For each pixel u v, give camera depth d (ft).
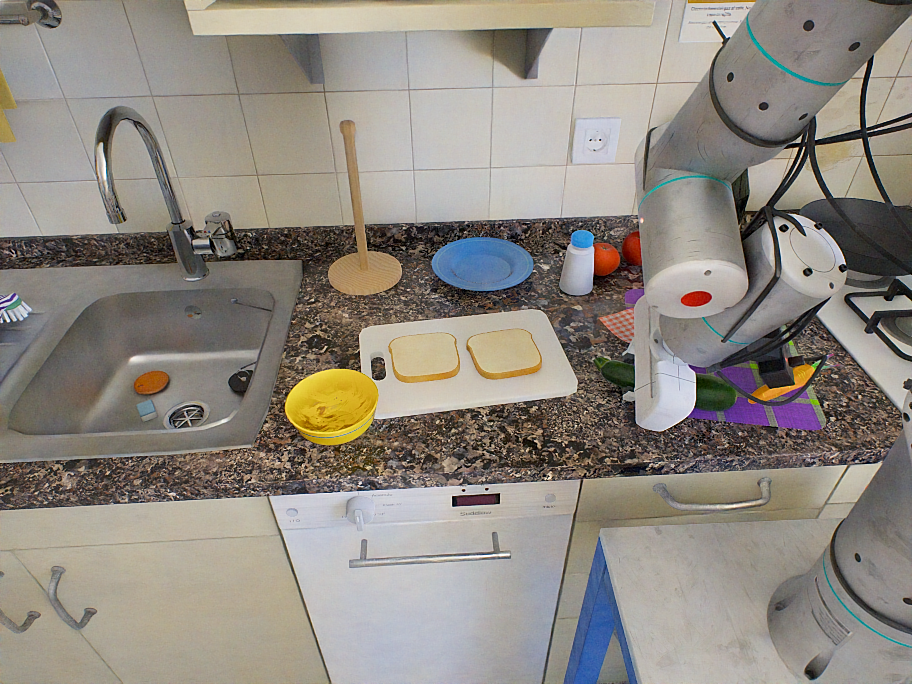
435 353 3.068
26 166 3.678
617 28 3.393
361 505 2.738
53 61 3.325
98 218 3.918
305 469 2.592
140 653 3.678
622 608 2.297
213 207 3.918
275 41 3.329
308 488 2.585
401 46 3.384
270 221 4.003
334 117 3.606
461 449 2.673
